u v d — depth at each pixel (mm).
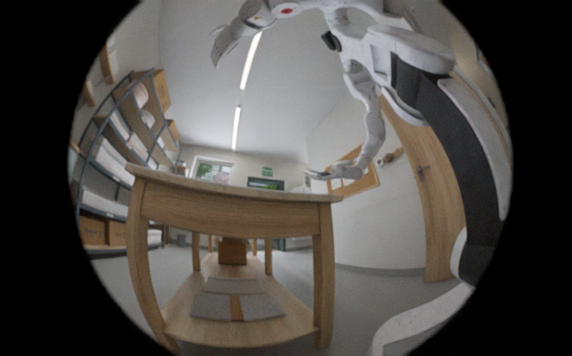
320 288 347
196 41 862
